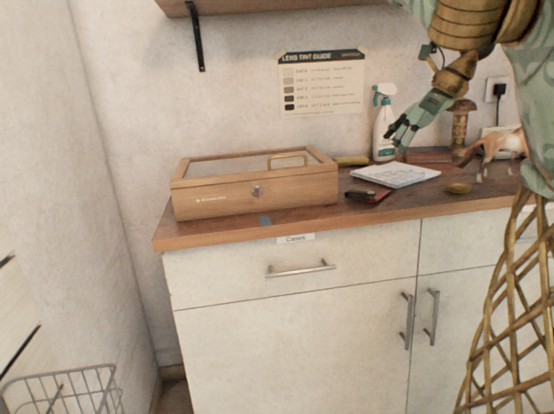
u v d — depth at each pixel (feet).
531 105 1.379
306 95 3.939
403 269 2.914
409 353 3.244
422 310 3.090
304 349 3.067
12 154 2.201
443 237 2.857
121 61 3.591
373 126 4.167
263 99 3.899
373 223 2.654
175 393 4.810
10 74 2.280
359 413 3.428
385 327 3.101
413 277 2.955
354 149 4.233
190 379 3.017
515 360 1.634
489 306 1.886
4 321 1.865
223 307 2.813
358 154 4.261
